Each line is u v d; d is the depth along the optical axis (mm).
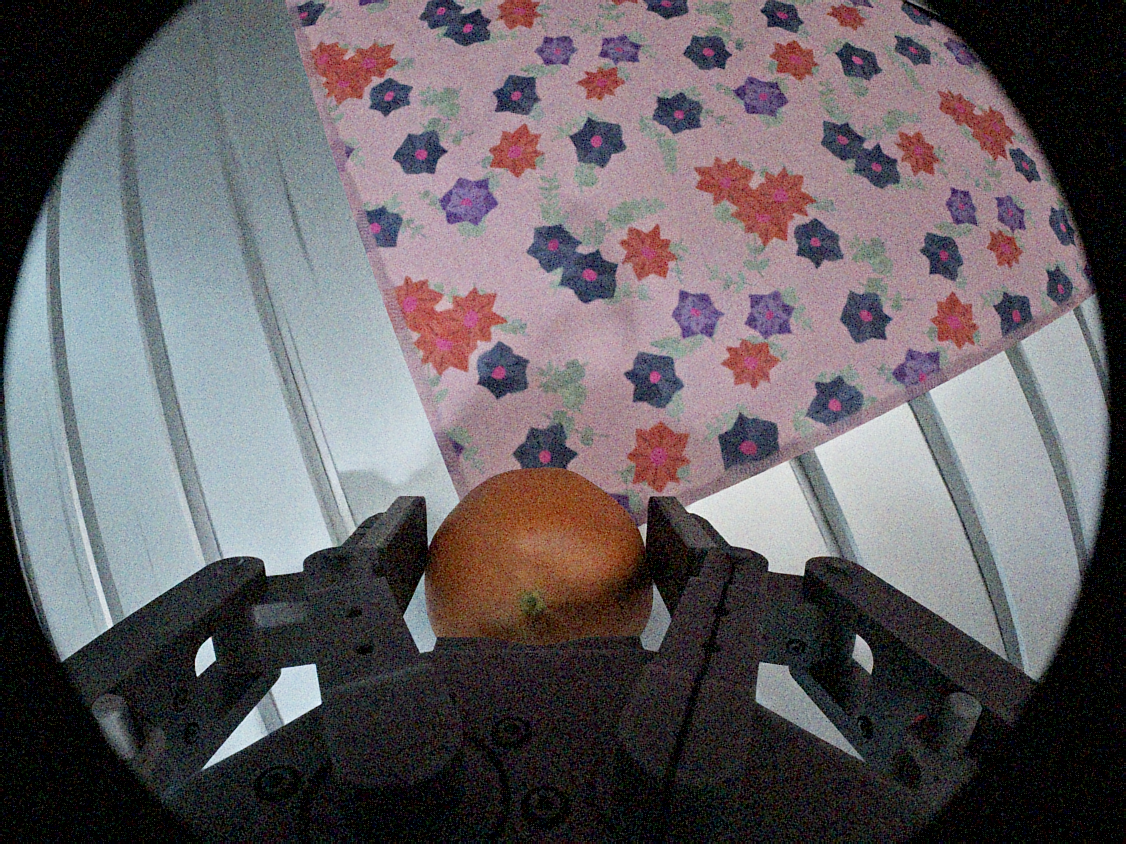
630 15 194
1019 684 52
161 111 195
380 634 60
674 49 190
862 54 189
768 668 157
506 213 181
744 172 181
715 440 167
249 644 82
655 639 159
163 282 182
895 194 179
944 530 161
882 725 67
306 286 180
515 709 56
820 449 167
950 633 66
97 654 56
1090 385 167
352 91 191
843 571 86
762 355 171
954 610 157
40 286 184
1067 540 159
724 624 64
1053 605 155
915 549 161
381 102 190
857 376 169
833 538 174
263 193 186
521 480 128
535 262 178
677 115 186
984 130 184
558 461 167
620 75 189
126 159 197
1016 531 160
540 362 172
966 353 169
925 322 171
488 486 129
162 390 179
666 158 183
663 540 122
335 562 89
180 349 177
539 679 61
